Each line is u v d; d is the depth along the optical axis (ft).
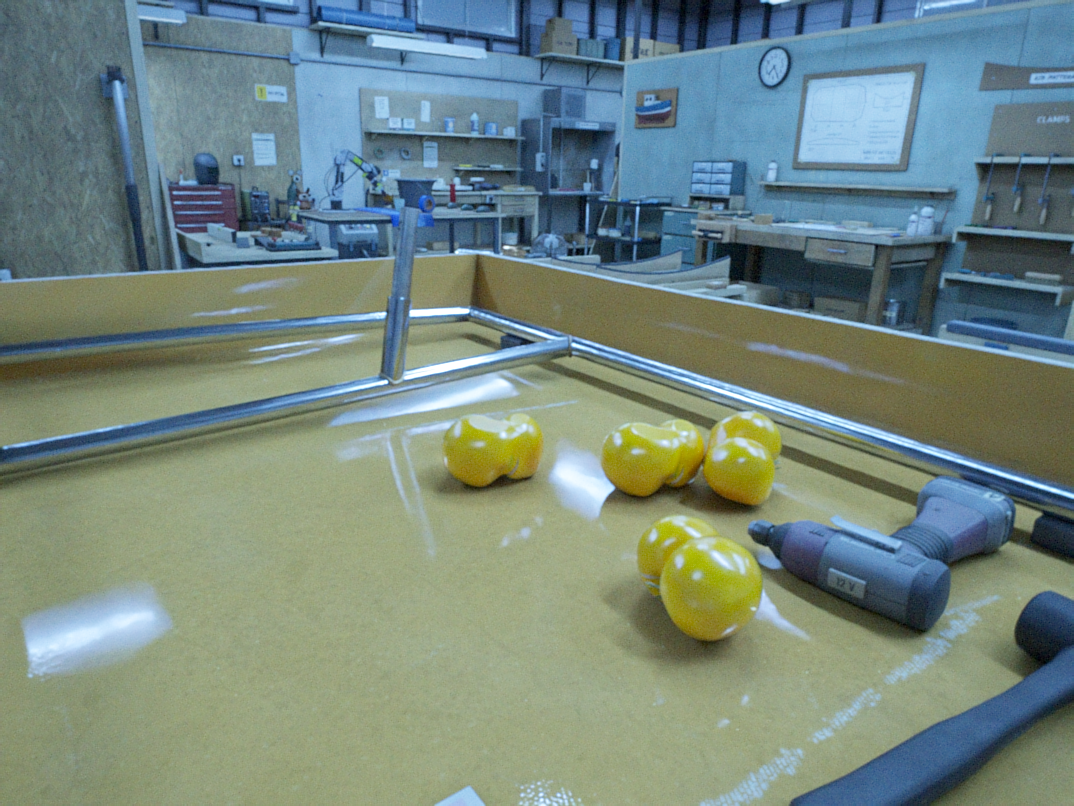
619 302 4.062
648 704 1.583
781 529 2.058
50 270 8.672
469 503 2.485
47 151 8.348
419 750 1.457
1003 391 2.598
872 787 1.269
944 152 15.955
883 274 14.981
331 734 1.495
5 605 1.901
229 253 8.801
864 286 18.000
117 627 1.822
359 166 18.368
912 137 16.454
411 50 24.011
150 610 1.892
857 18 27.255
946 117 15.807
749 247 20.254
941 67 15.729
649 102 22.701
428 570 2.088
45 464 2.633
